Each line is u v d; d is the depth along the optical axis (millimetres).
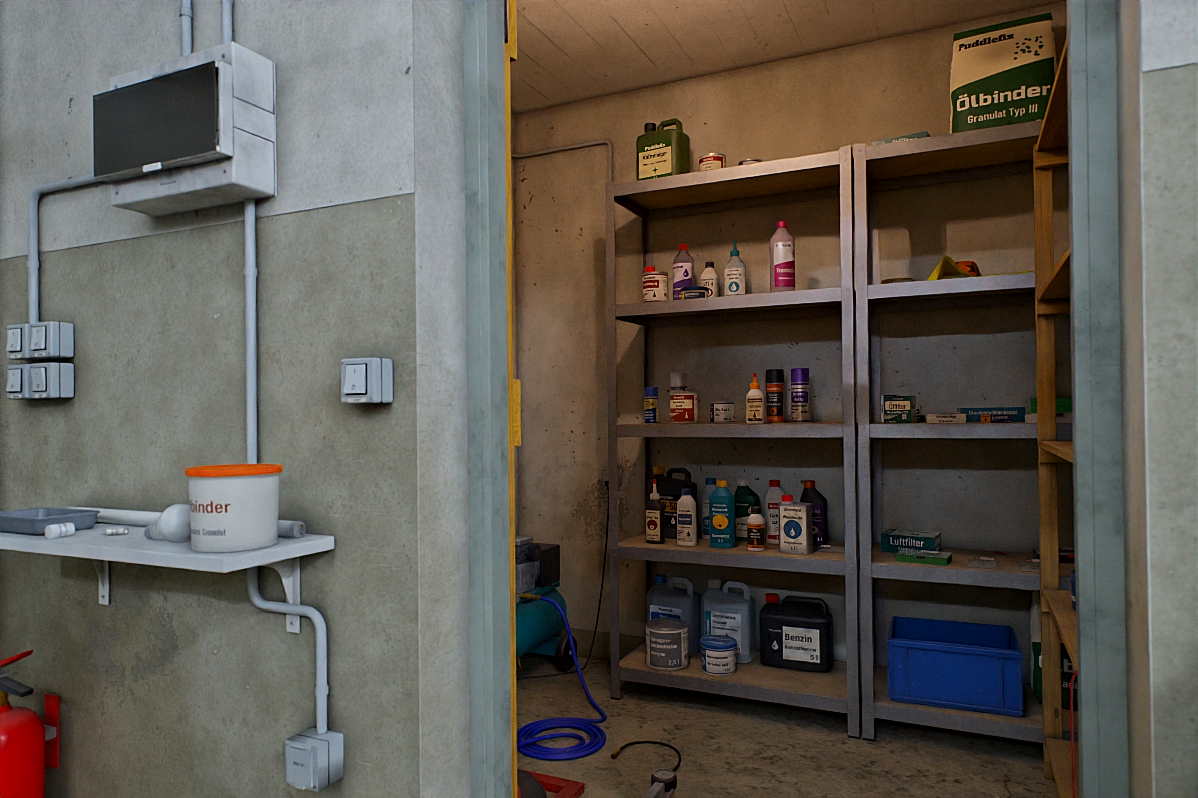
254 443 1266
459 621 1228
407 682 1148
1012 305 2617
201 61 1219
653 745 2421
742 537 2875
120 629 1429
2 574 1588
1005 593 2624
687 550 2704
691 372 3100
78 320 1485
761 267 2981
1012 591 2615
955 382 2691
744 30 2721
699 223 3088
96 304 1462
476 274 1249
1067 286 1942
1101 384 885
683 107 3118
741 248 3015
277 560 1105
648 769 2259
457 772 1219
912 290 2391
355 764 1190
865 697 2444
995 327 2639
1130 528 840
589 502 3291
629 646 3212
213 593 1325
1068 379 2548
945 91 2708
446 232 1212
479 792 1243
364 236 1186
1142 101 765
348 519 1198
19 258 1567
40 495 1534
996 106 2419
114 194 1309
